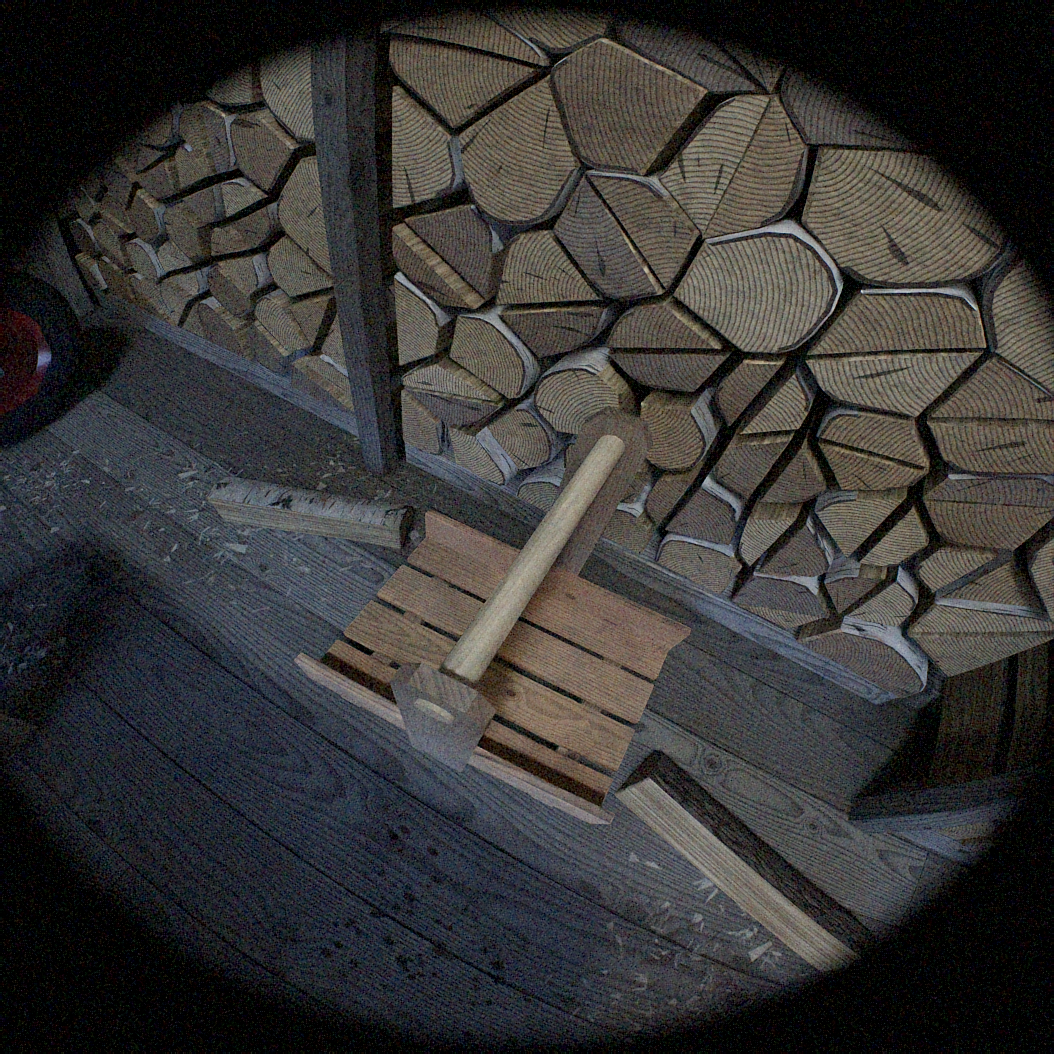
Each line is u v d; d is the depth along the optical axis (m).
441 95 0.408
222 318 0.880
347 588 0.785
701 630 0.821
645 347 0.511
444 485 0.931
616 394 0.577
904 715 0.771
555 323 0.558
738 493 0.605
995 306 0.320
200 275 0.833
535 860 0.598
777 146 0.323
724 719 0.737
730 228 0.387
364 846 0.583
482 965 0.520
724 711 0.744
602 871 0.598
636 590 0.850
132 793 0.572
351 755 0.646
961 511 0.461
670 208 0.393
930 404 0.425
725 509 0.630
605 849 0.614
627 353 0.540
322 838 0.581
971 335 0.346
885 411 0.430
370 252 0.562
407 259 0.576
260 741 0.638
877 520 0.527
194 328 0.972
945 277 0.329
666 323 0.480
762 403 0.527
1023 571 0.476
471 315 0.612
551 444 0.715
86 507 0.803
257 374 0.986
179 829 0.559
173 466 0.878
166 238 0.868
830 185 0.329
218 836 0.563
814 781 0.694
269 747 0.635
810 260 0.371
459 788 0.638
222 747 0.625
